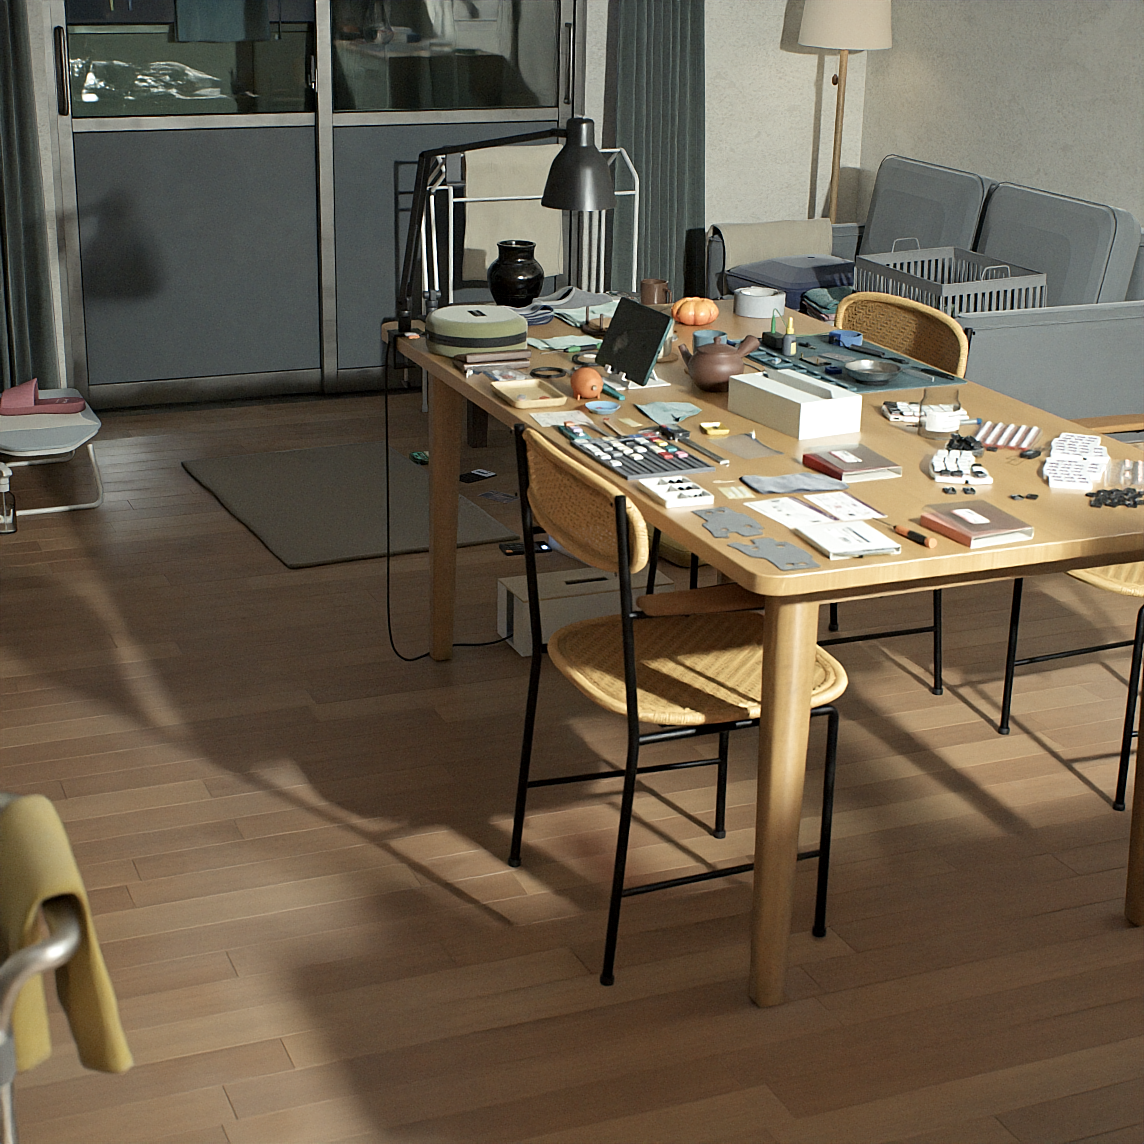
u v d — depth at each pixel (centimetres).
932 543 275.7
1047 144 588.5
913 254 559.3
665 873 336.8
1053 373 514.4
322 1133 265.0
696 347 370.4
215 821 352.0
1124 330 519.0
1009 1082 279.4
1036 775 377.1
